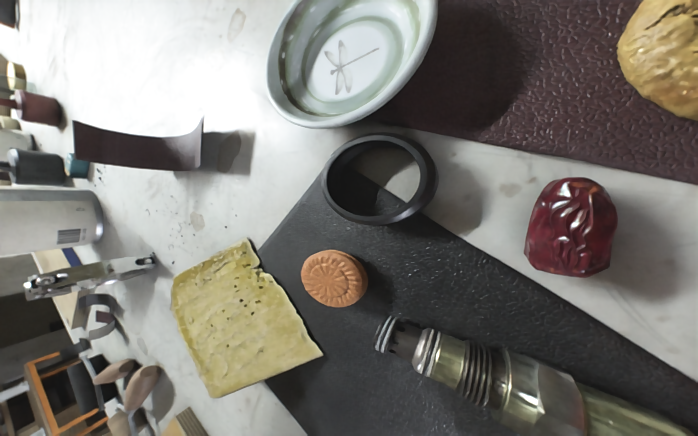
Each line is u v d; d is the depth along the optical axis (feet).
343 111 0.386
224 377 0.544
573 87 0.275
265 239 0.568
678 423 0.261
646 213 0.259
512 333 0.331
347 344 0.474
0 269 5.273
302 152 0.487
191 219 0.725
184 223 0.748
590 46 0.265
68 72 1.153
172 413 0.933
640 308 0.269
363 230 0.431
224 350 0.554
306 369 0.536
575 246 0.238
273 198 0.541
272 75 0.419
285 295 0.540
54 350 8.294
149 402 1.043
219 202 0.645
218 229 0.660
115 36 0.862
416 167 0.377
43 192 1.001
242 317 0.556
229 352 0.550
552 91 0.285
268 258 0.563
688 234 0.246
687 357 0.255
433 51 0.346
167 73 0.712
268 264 0.564
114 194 1.012
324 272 0.429
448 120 0.345
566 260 0.244
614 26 0.255
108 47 0.900
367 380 0.457
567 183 0.247
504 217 0.325
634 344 0.272
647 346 0.269
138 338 1.034
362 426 0.474
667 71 0.220
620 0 0.250
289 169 0.509
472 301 0.352
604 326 0.283
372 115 0.402
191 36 0.636
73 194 1.067
